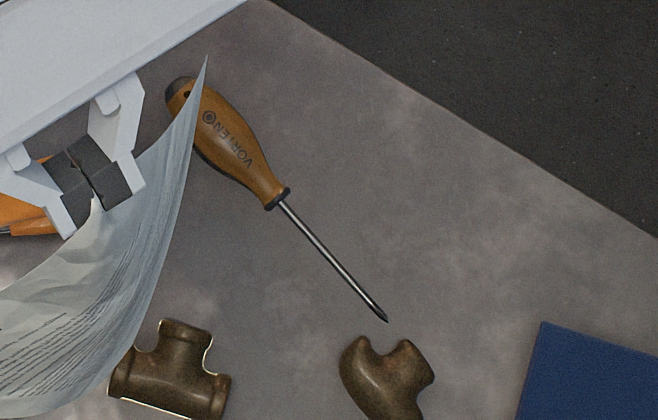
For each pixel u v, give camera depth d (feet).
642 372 2.574
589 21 5.677
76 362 1.724
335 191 2.662
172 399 2.514
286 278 2.637
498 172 2.666
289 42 2.707
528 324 2.621
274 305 2.629
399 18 5.682
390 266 2.639
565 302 2.627
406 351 2.532
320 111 2.686
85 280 1.428
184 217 2.655
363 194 2.661
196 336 2.525
